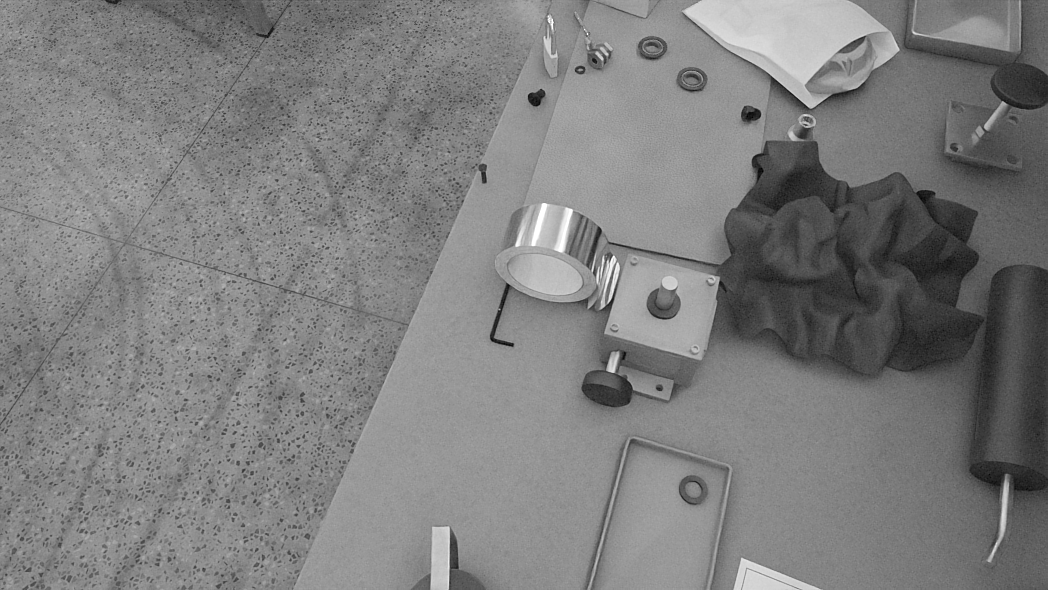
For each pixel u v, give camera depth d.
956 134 0.839
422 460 0.709
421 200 1.863
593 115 0.909
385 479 0.701
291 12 2.215
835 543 0.662
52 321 1.723
